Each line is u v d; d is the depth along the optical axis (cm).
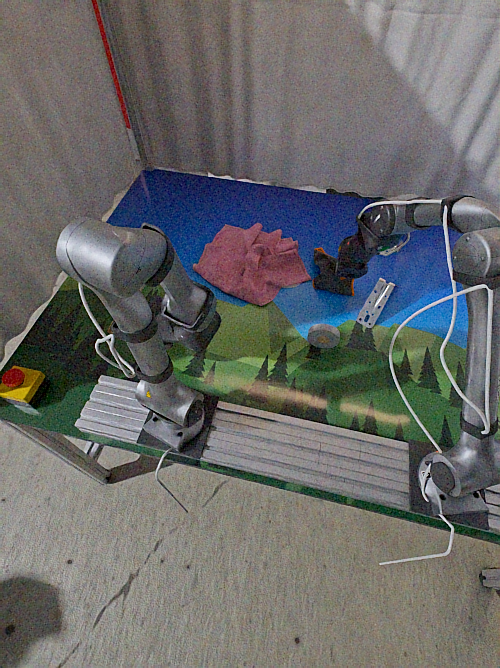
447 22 86.2
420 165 112.4
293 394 83.7
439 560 129.3
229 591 124.0
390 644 116.6
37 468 146.3
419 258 108.4
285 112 109.8
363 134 110.4
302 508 138.3
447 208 51.2
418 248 110.8
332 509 138.1
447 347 91.0
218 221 117.6
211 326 64.3
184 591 124.0
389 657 114.9
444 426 79.6
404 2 85.3
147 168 132.4
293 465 71.1
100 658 114.6
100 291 39.6
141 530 134.1
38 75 83.4
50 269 99.8
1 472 145.5
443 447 72.4
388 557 129.6
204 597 123.1
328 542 132.1
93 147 107.7
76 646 116.2
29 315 95.3
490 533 68.2
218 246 108.3
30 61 80.2
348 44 92.9
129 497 140.3
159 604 122.0
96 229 35.8
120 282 35.7
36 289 94.4
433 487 66.3
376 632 118.2
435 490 65.8
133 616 120.3
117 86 226.8
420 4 83.9
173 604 122.0
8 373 77.7
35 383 79.7
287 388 84.5
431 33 88.0
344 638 117.4
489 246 44.2
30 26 80.0
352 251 81.4
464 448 57.9
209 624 119.2
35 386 79.9
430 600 122.9
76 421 75.9
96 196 113.7
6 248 83.1
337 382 85.4
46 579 125.9
